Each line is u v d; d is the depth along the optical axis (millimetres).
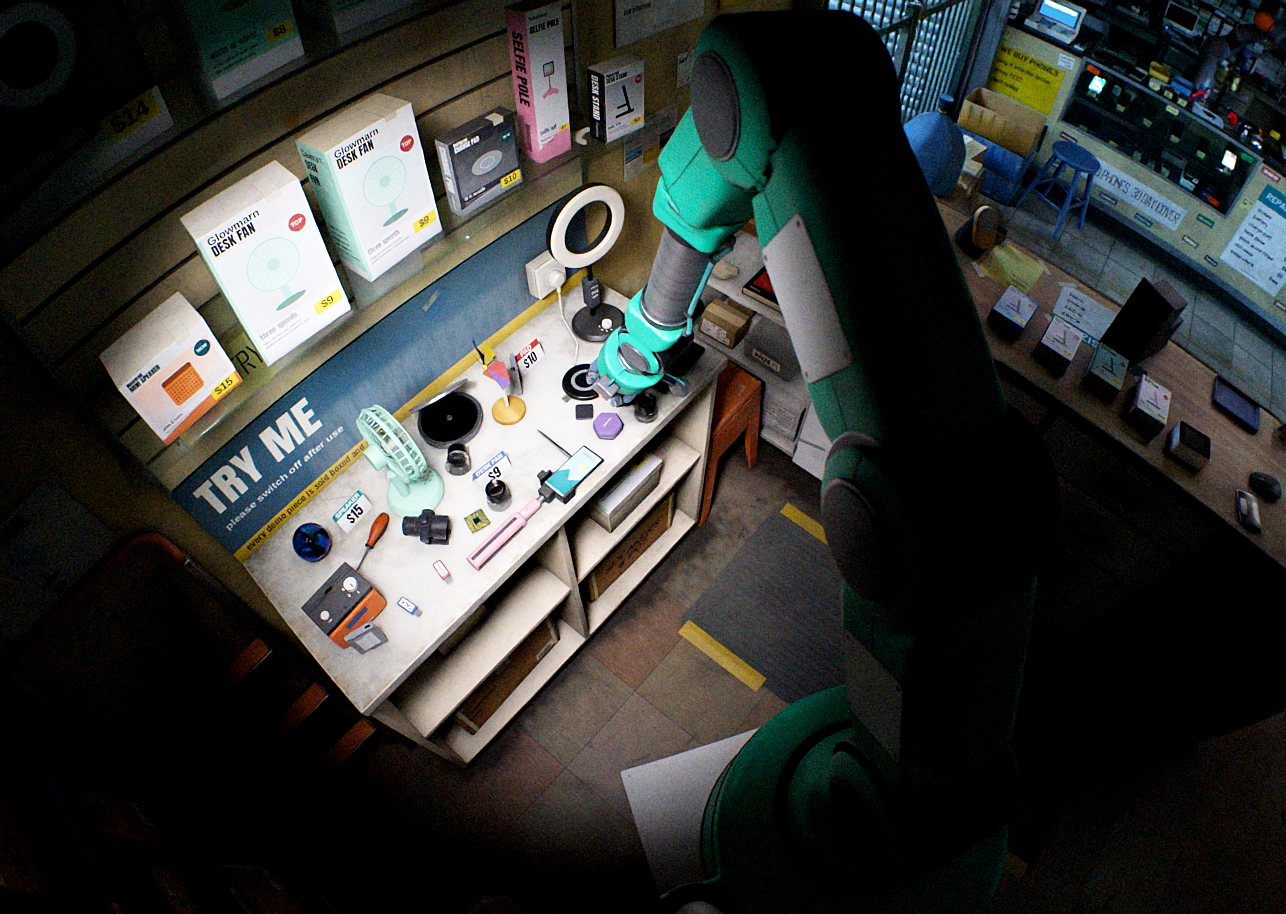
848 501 364
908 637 368
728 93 350
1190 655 1573
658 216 585
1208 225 2837
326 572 1169
